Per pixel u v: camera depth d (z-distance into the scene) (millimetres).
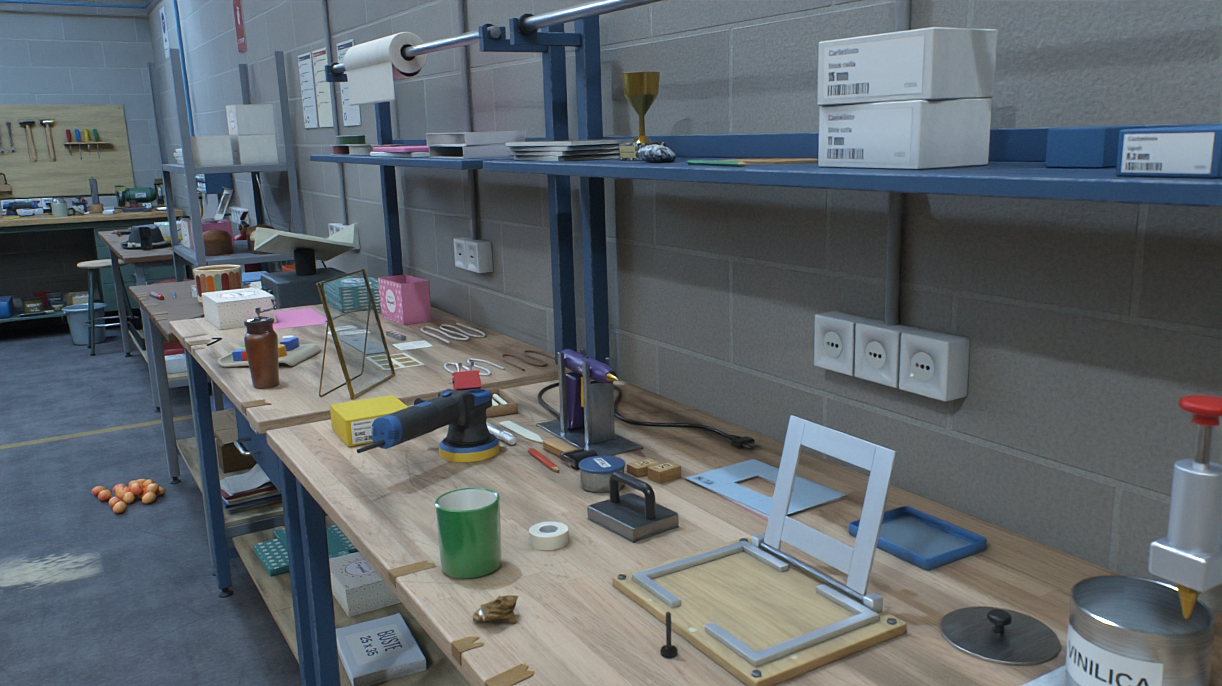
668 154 1534
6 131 7521
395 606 2653
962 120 1095
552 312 2408
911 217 1388
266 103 4760
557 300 2222
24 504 4005
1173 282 1085
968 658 990
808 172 1139
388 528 1356
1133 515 1163
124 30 7820
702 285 1847
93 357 6685
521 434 1743
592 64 1984
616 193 2070
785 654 980
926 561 1179
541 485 1501
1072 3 1143
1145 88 1084
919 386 1359
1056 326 1215
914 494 1422
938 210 1346
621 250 2084
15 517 3870
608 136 2000
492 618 1067
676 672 978
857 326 1446
